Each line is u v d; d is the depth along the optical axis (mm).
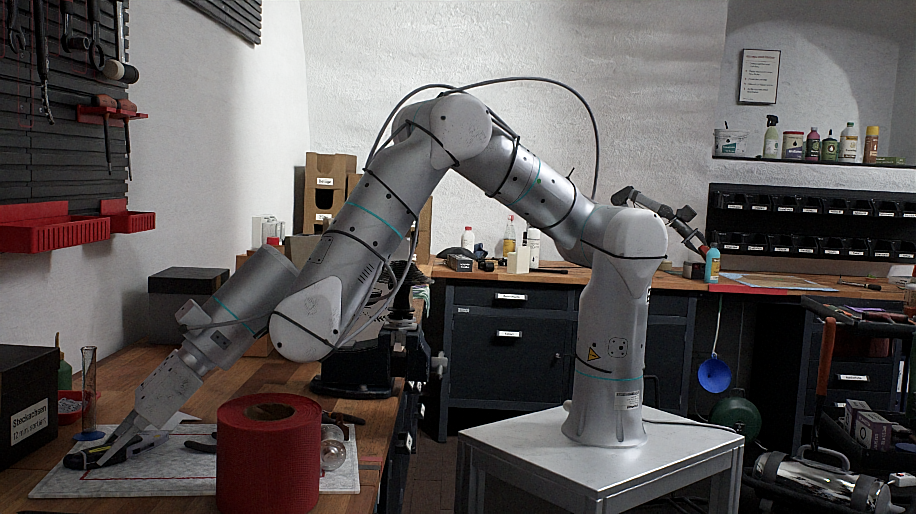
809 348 3688
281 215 3609
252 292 1184
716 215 4279
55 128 1498
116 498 1049
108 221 1556
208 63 2470
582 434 1393
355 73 4002
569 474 1240
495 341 3688
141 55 1954
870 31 4537
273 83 3342
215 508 1034
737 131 4241
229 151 2750
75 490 1056
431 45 3898
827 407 2164
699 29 3805
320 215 3795
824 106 4624
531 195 1332
